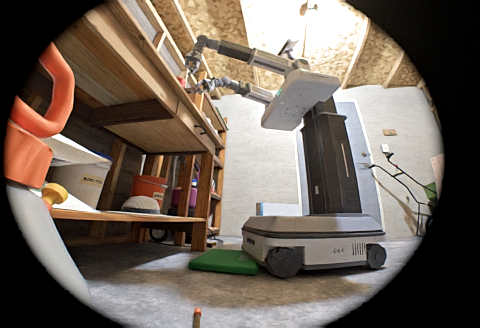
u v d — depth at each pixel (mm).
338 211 851
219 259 789
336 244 673
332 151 965
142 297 409
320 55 2106
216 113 2223
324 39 1878
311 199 1047
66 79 150
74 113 881
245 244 940
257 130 2623
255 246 782
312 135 1117
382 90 2406
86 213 406
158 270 656
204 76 1852
